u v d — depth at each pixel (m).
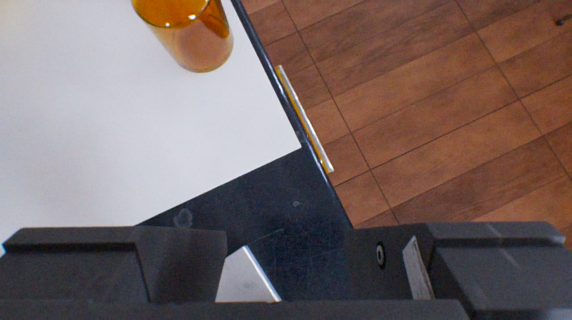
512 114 1.143
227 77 0.343
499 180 1.104
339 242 0.309
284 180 0.322
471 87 1.167
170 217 0.320
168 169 0.328
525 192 1.094
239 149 0.329
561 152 1.112
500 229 0.062
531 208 1.083
